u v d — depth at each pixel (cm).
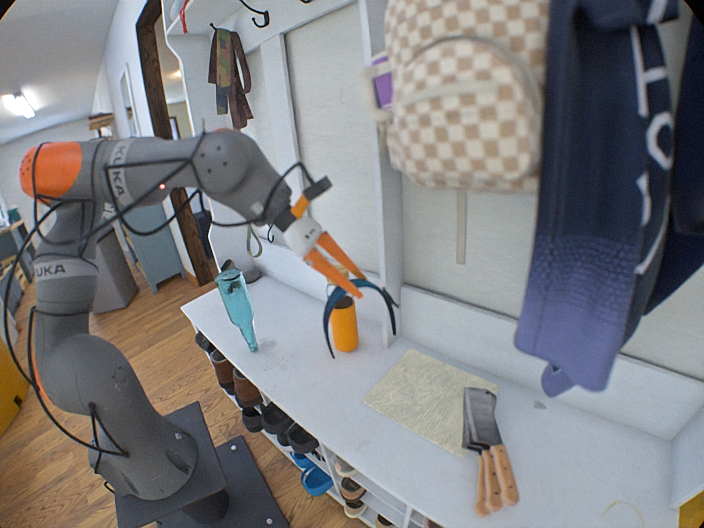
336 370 70.9
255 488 84.9
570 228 27.9
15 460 77.0
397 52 34.3
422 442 51.0
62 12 112.5
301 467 86.8
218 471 61.3
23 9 82.9
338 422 57.4
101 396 41.0
